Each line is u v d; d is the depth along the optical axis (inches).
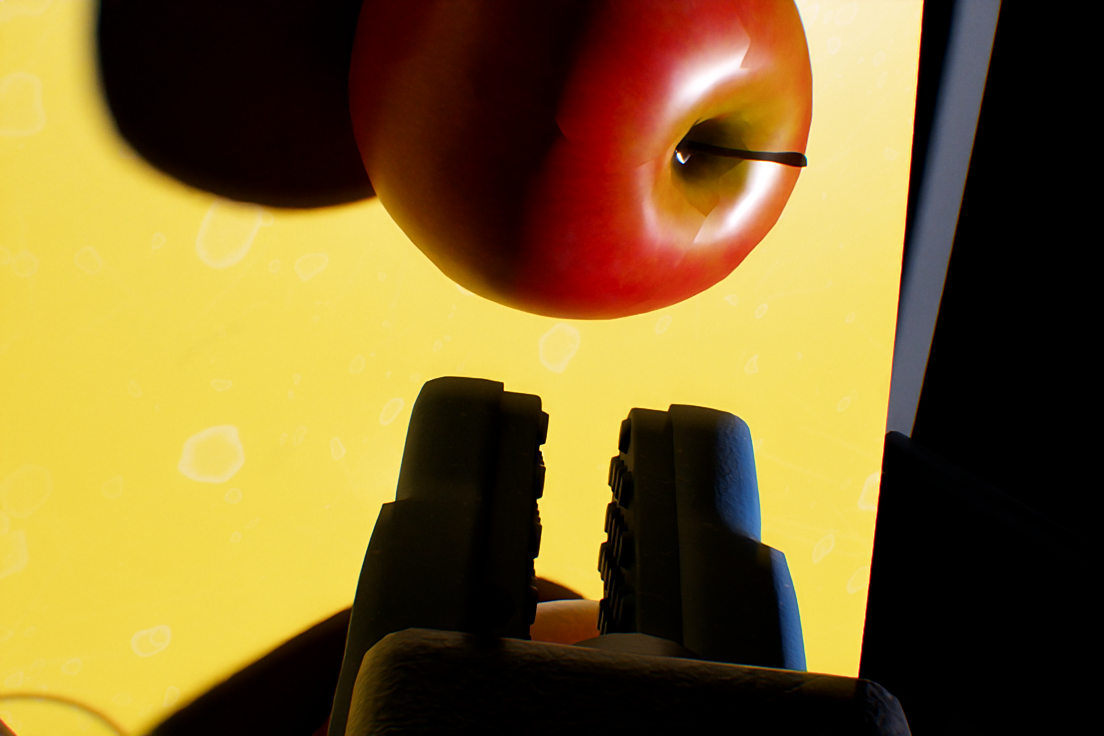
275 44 9.85
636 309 9.47
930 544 74.21
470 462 5.60
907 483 35.23
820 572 15.54
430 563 5.09
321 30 9.98
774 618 5.08
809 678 3.24
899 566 73.56
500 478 5.58
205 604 11.50
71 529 10.57
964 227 65.20
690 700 3.13
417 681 3.09
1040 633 84.44
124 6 9.18
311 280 10.79
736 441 5.95
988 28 31.55
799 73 9.23
